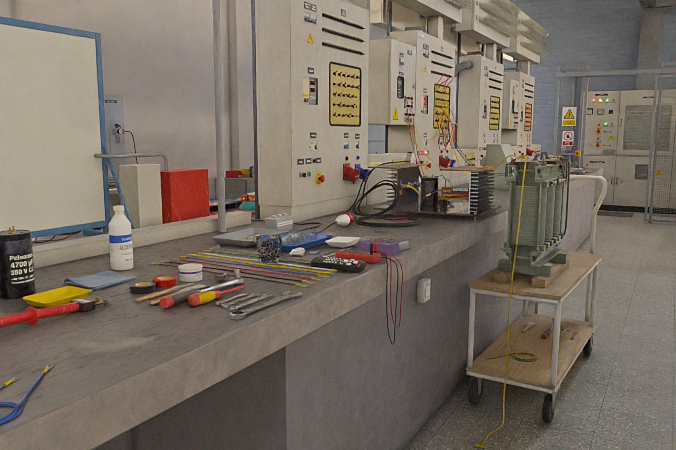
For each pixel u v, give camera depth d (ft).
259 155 9.478
